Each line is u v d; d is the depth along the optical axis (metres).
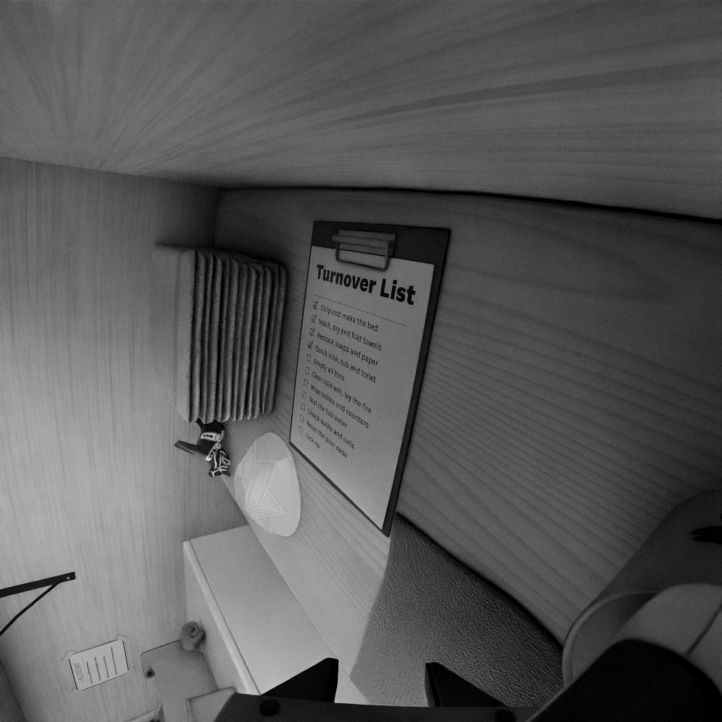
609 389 0.239
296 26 0.091
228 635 0.769
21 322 0.688
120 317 0.801
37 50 0.121
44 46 0.117
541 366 0.277
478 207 0.311
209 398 0.555
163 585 1.102
